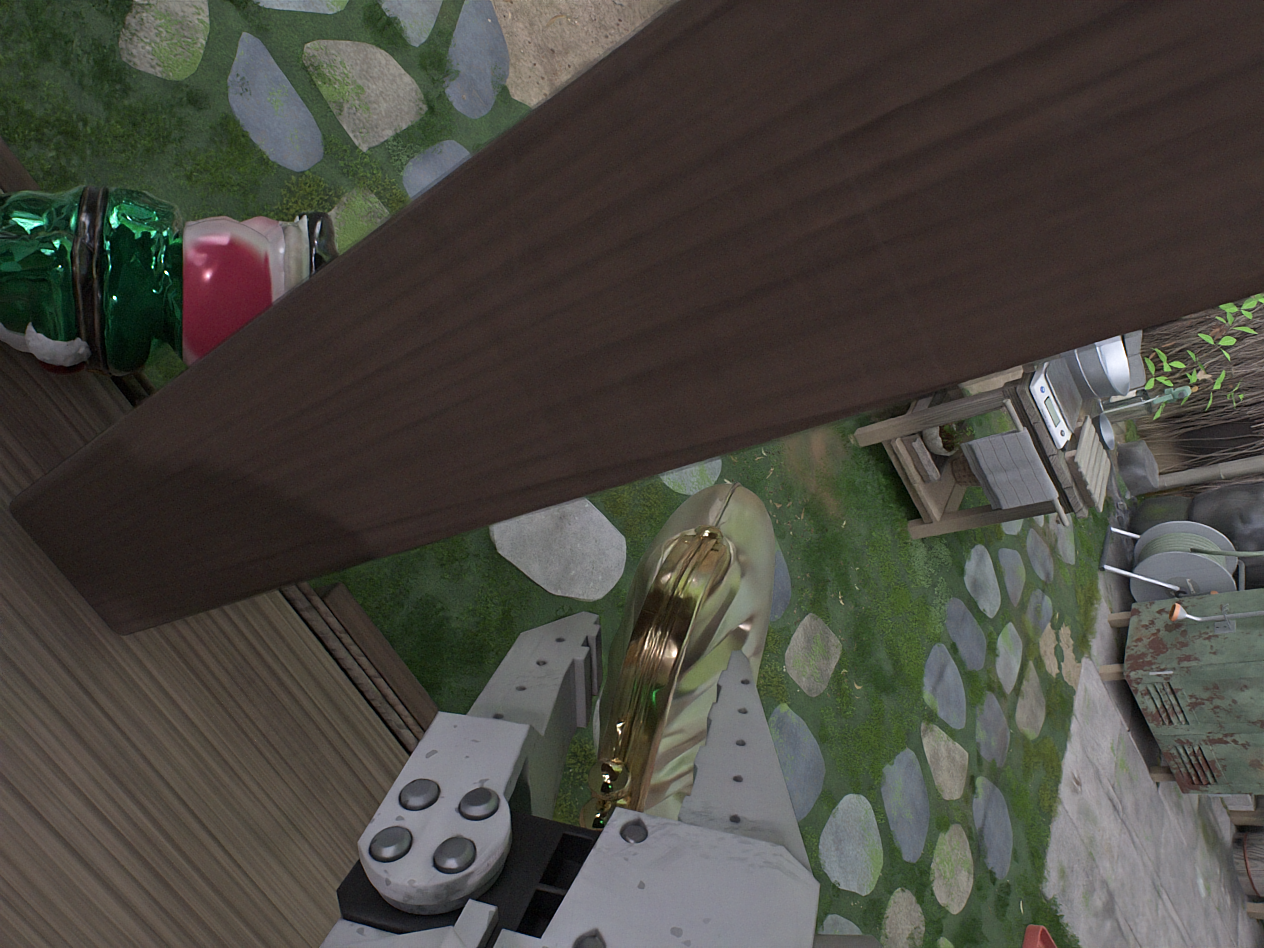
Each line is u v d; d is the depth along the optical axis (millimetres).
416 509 160
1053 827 2693
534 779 162
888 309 97
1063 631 3127
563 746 191
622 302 114
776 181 96
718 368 112
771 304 104
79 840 255
